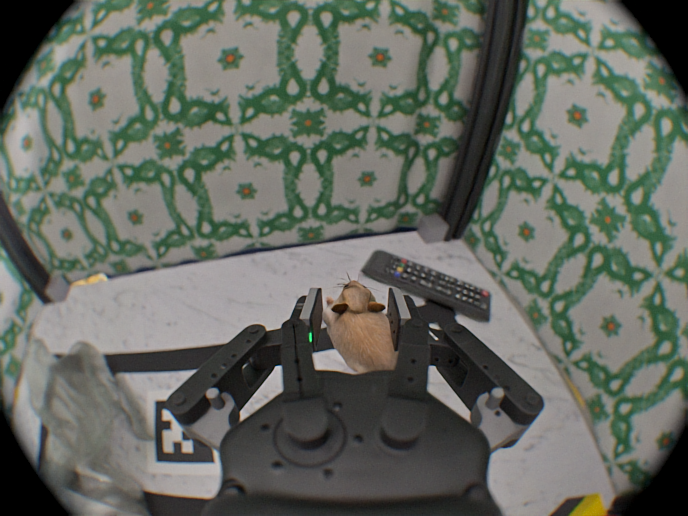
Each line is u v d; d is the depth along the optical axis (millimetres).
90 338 214
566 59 139
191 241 319
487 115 258
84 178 189
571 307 220
